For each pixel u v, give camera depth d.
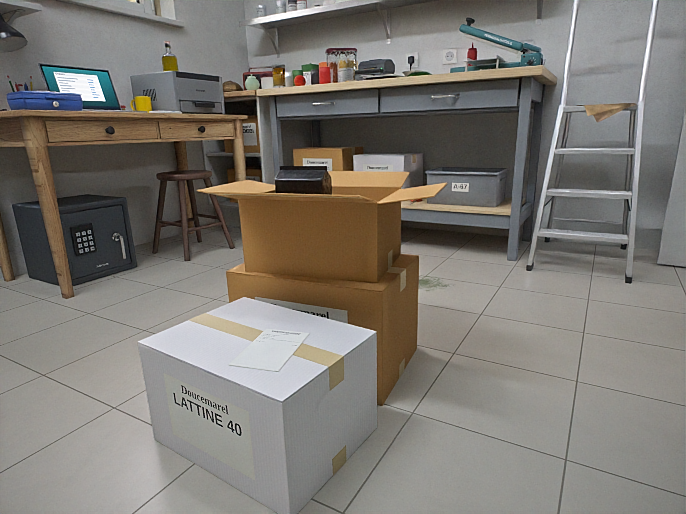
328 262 1.078
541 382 1.169
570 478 0.849
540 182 2.569
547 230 2.059
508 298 1.747
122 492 0.841
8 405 1.125
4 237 2.062
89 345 1.438
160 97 2.380
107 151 2.508
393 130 2.934
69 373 1.270
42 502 0.823
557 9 2.317
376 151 3.033
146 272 2.189
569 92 2.385
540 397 1.105
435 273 2.069
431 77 2.141
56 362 1.334
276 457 0.747
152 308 1.732
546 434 0.972
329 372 0.806
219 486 0.850
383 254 1.089
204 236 2.929
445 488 0.833
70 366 1.309
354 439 0.923
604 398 1.094
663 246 2.077
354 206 1.017
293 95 2.617
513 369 1.235
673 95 2.172
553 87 2.416
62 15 2.224
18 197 2.154
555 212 2.570
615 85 2.277
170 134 2.199
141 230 2.756
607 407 1.059
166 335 0.943
